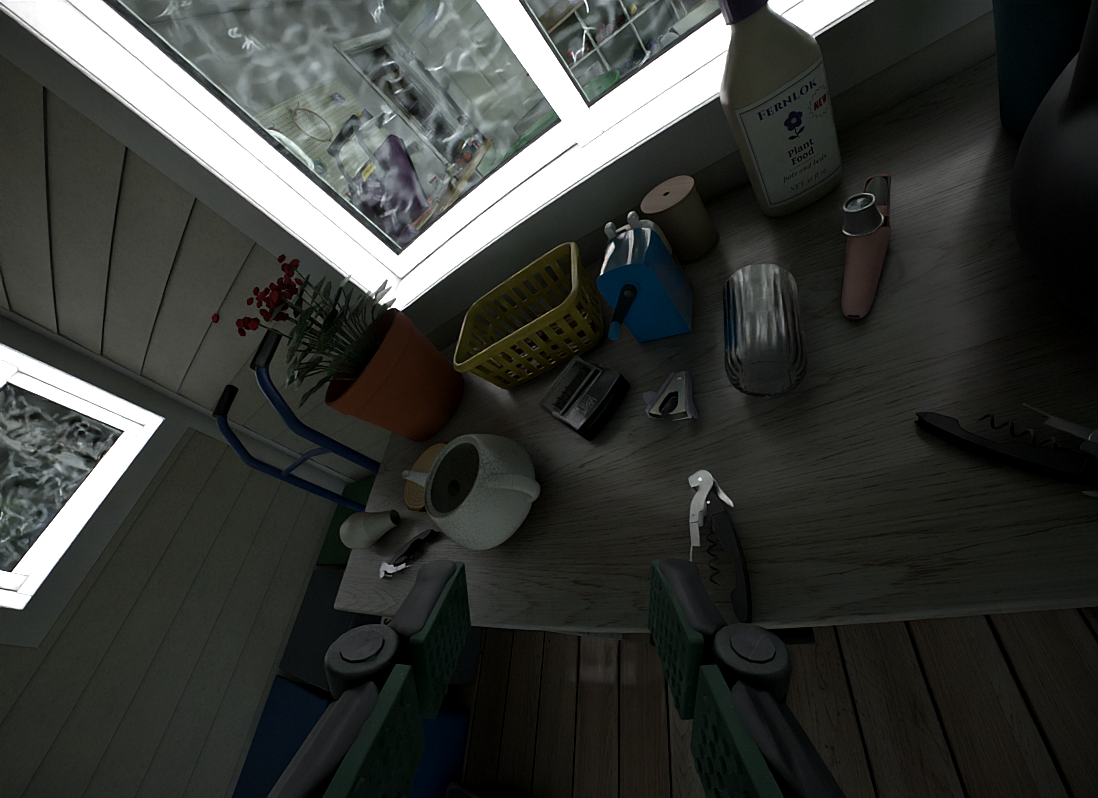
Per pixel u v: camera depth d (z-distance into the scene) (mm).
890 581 189
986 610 158
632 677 964
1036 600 147
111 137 468
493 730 1105
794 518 242
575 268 443
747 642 70
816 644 760
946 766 537
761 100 306
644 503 324
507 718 1102
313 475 1441
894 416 232
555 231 577
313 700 868
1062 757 463
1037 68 215
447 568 102
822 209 367
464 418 591
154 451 1037
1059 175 140
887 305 273
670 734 831
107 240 621
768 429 288
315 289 497
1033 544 158
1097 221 130
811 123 317
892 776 571
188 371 986
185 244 630
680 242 436
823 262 333
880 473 221
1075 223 139
